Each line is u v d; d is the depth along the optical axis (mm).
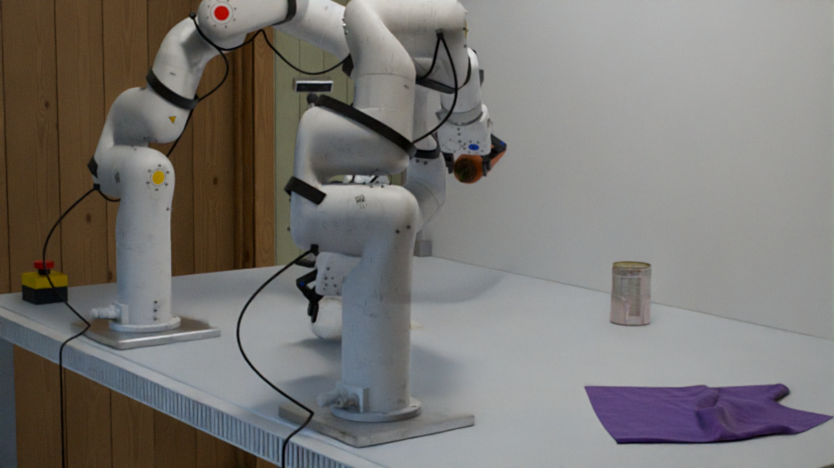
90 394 4055
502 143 2704
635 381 2248
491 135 2693
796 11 2574
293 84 3251
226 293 2963
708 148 2765
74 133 3925
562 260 3122
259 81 4146
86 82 3927
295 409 2000
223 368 2304
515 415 2040
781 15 2601
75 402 4030
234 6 2448
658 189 2878
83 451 4064
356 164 1952
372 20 1986
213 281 3103
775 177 2642
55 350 2532
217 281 3103
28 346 2632
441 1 2038
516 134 3208
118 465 4137
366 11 1999
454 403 2102
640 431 1956
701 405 2012
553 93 3100
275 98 4205
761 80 2649
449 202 3421
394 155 1944
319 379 2239
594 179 3022
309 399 2116
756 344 2528
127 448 4148
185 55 2501
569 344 2511
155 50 4040
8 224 3845
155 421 4192
